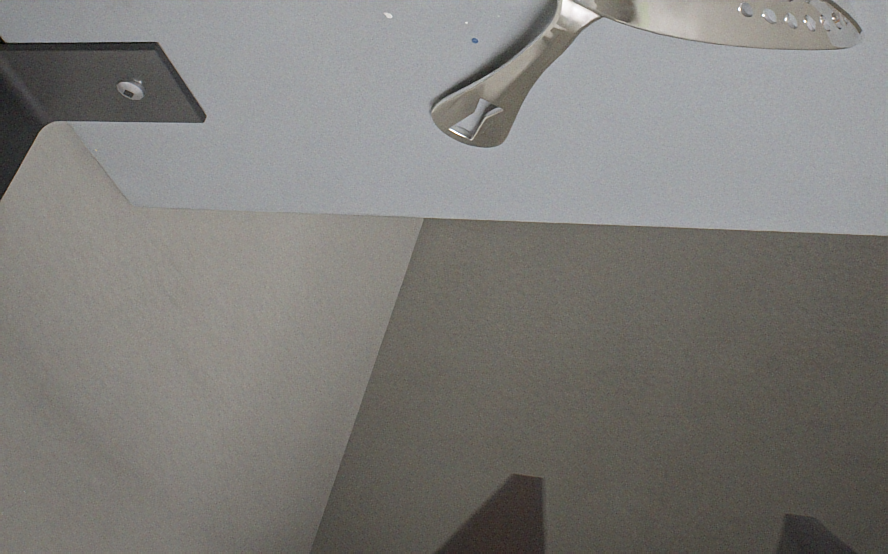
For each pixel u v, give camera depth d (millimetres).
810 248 595
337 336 586
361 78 379
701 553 523
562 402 578
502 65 354
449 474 570
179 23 380
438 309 624
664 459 551
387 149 400
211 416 505
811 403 550
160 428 479
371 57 372
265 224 539
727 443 548
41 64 404
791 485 531
